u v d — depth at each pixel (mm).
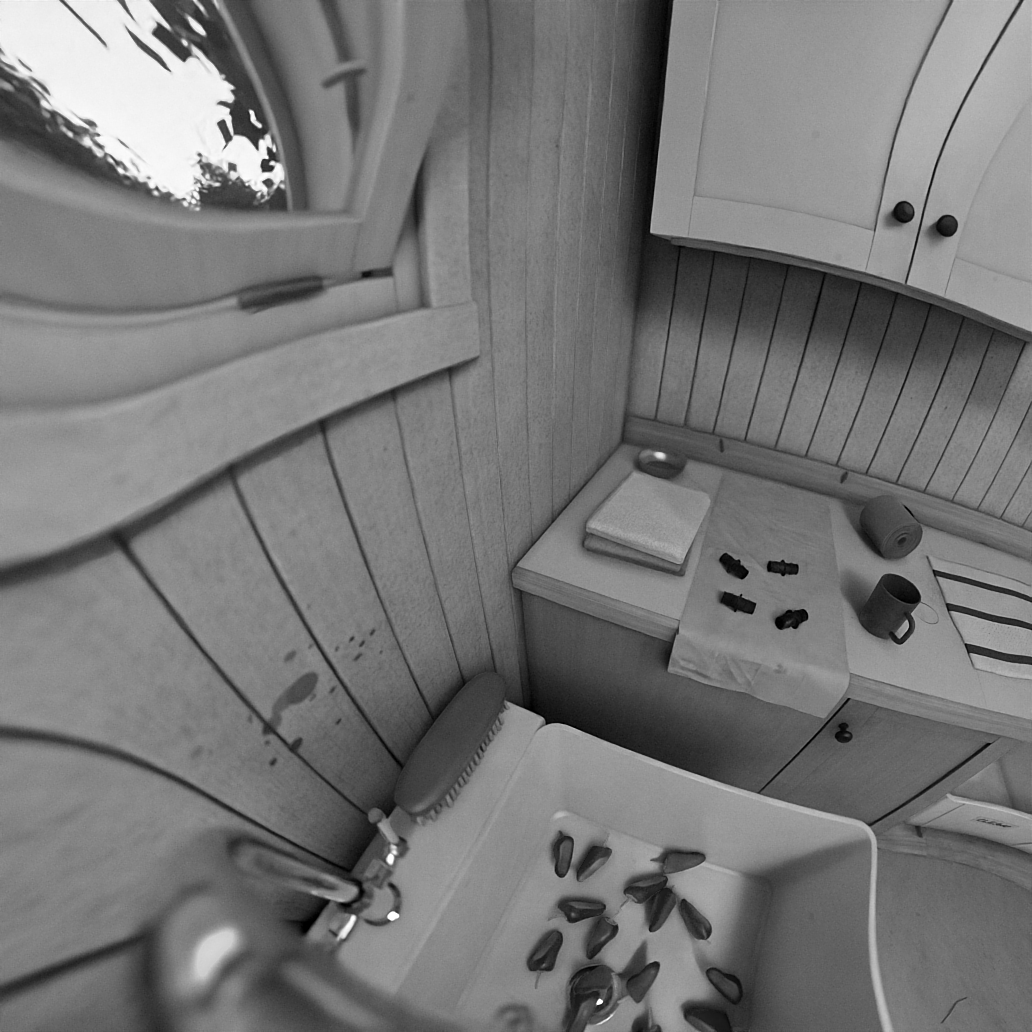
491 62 306
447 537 534
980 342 738
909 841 976
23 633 153
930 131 401
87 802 187
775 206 553
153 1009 88
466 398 489
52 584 156
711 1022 405
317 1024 87
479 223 402
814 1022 328
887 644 661
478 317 460
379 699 474
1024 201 406
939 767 679
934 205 448
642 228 873
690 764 967
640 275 960
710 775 967
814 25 392
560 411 761
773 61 424
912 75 386
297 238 217
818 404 981
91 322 169
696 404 1103
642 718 916
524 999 433
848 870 422
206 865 112
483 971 458
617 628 762
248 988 88
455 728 450
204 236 163
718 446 1128
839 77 409
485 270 441
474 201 380
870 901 348
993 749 590
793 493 1074
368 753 470
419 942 303
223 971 89
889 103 405
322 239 236
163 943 94
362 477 370
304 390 267
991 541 949
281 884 194
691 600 719
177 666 222
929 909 876
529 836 581
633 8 488
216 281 185
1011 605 756
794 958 409
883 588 641
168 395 174
